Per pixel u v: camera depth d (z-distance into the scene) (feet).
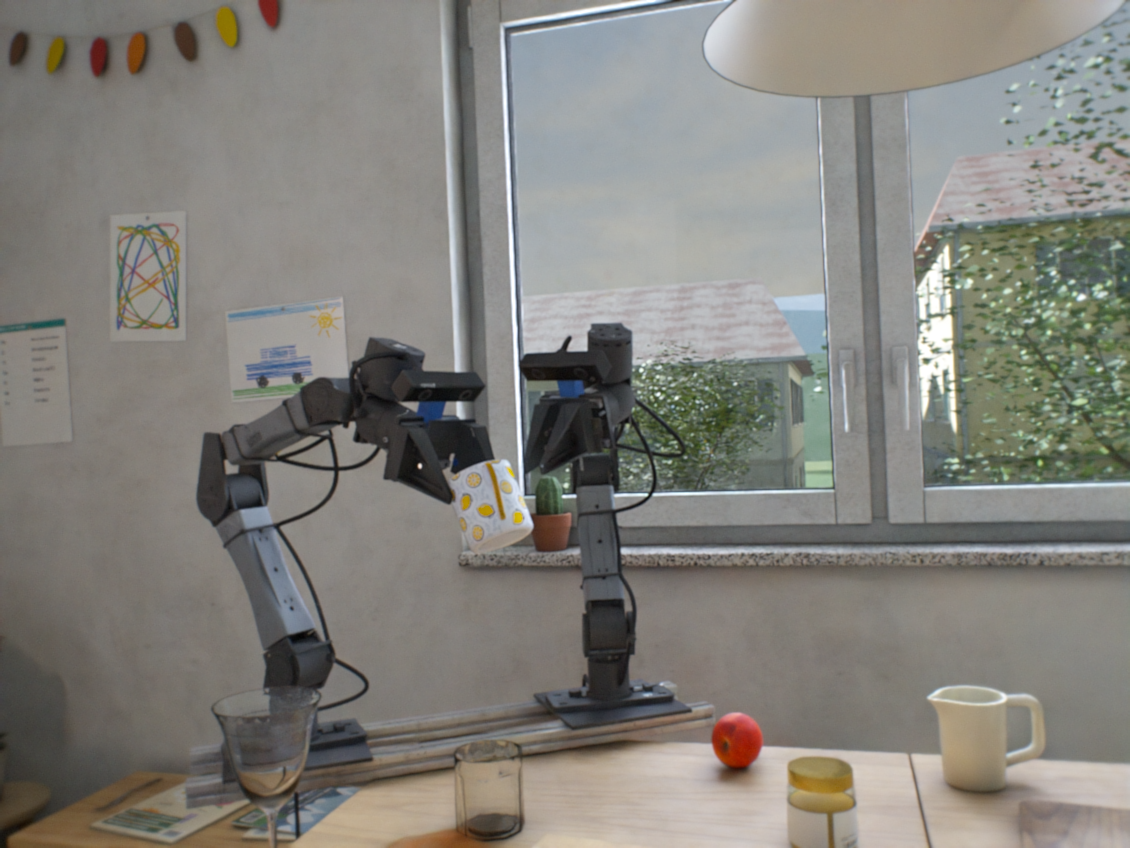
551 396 4.124
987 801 3.726
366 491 6.909
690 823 3.640
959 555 5.724
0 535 7.806
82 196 7.554
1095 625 5.633
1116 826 3.325
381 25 6.840
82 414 7.575
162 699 7.398
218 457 4.432
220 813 6.372
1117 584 5.599
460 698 6.727
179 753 7.361
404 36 6.792
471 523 3.560
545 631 6.552
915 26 3.353
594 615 4.758
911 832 3.481
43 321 7.661
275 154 7.083
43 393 7.669
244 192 7.157
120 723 7.506
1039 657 5.716
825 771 3.314
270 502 7.123
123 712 7.498
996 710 3.807
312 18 6.989
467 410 6.903
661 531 6.659
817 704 6.068
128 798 6.767
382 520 6.877
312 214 7.005
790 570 6.105
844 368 6.067
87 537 7.574
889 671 5.948
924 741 5.896
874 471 6.273
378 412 3.952
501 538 3.611
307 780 4.152
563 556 6.393
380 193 6.855
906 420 5.974
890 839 3.432
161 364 7.371
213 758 4.421
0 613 7.814
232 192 7.185
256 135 7.125
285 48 7.052
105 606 7.534
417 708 6.817
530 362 4.077
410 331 6.803
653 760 4.334
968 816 3.597
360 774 4.216
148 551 7.420
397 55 6.809
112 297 7.480
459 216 6.910
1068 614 5.671
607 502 5.060
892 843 3.399
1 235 7.773
